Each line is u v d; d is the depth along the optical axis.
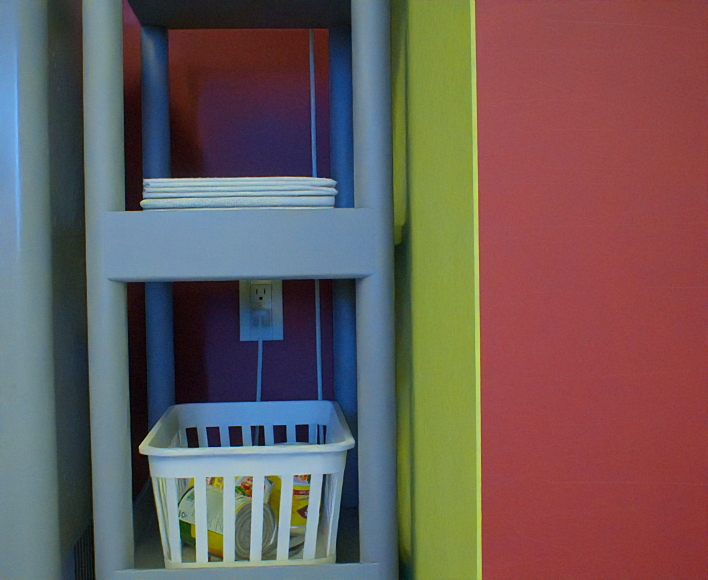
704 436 0.744
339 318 1.508
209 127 1.700
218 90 1.699
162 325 1.489
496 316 0.730
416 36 1.000
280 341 1.719
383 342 1.049
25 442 1.077
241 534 1.202
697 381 0.742
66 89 1.187
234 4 1.367
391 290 1.054
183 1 1.345
